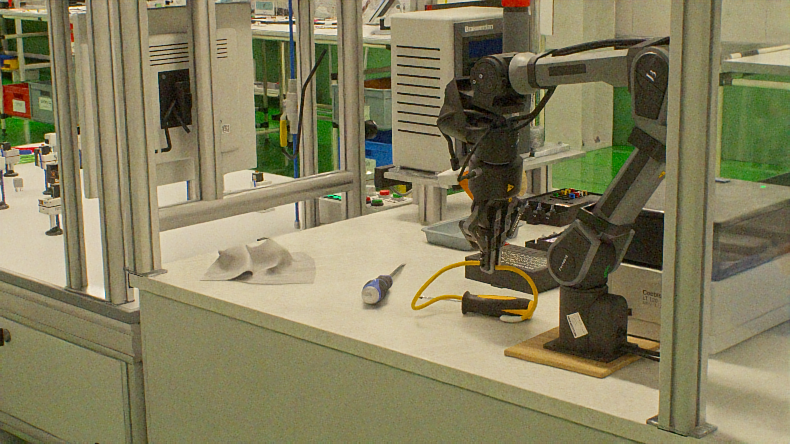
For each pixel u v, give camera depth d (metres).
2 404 2.823
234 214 2.617
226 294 2.080
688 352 1.474
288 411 2.003
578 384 1.662
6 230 3.052
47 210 2.973
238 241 2.915
